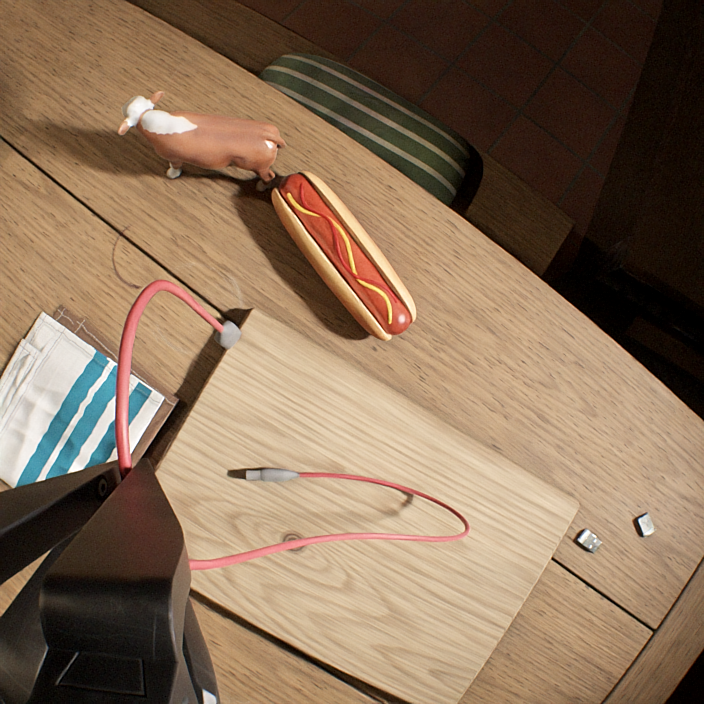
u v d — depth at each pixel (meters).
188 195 0.453
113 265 0.444
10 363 0.427
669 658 0.445
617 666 0.442
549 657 0.439
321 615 0.414
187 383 0.440
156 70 0.461
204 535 0.413
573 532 0.449
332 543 0.419
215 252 0.450
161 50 0.463
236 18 0.796
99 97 0.455
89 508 0.118
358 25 1.286
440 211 0.465
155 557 0.079
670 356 1.094
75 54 0.458
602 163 1.295
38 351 0.428
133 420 0.425
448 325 0.457
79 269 0.442
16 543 0.089
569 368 0.461
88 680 0.062
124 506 0.102
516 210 0.795
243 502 0.418
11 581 0.415
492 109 1.287
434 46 1.293
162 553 0.080
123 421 0.131
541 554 0.428
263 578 0.413
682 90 0.847
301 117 0.465
